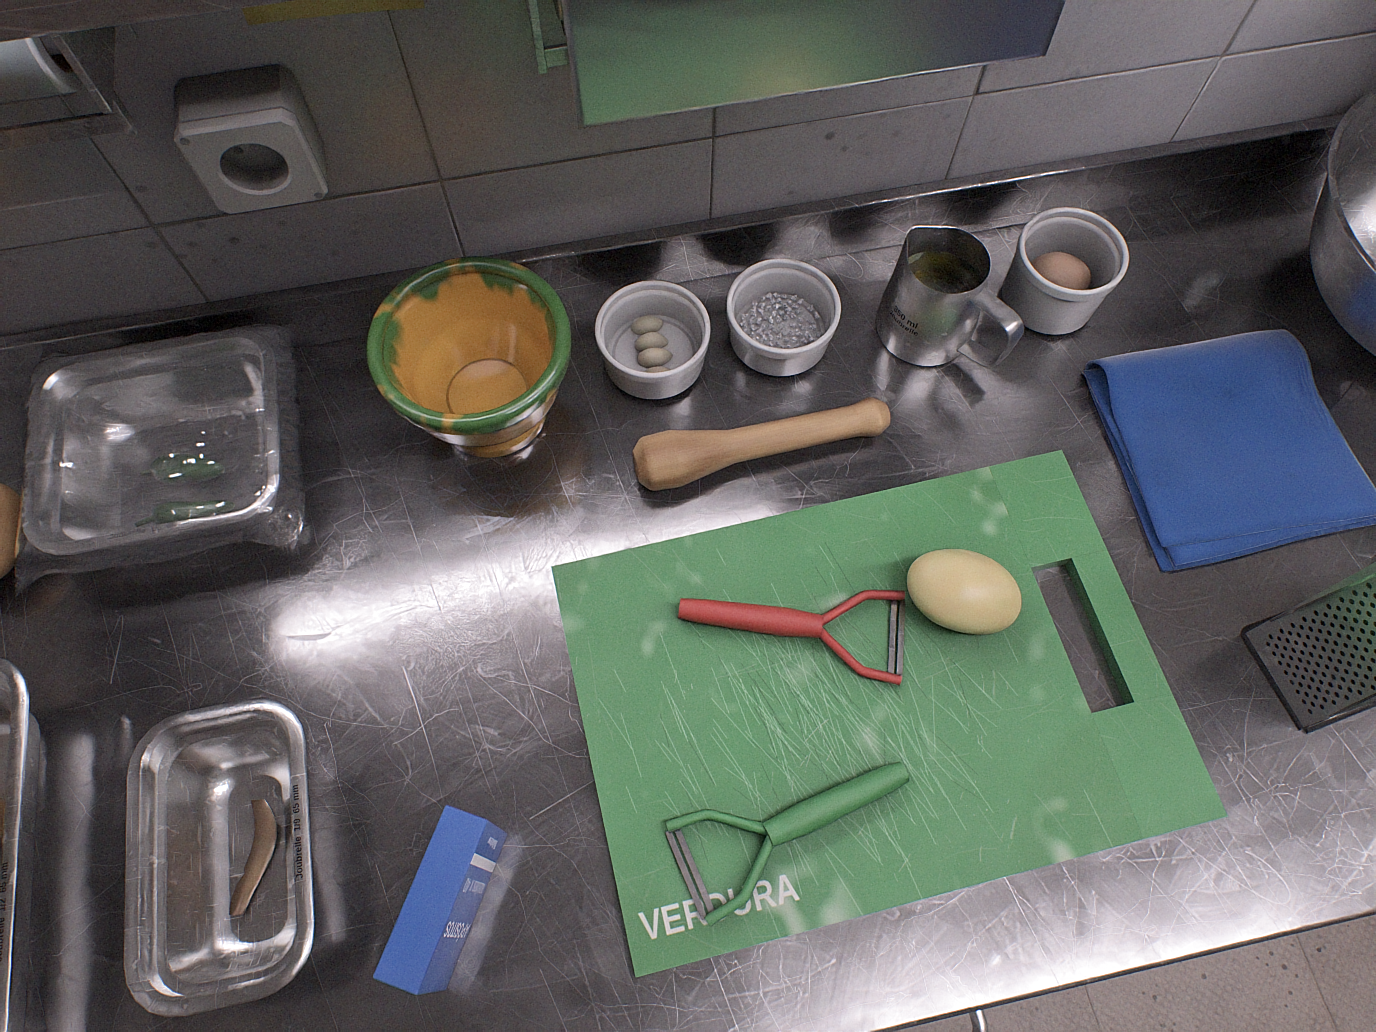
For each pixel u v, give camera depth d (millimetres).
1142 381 774
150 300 754
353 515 751
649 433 780
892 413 788
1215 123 827
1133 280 841
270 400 717
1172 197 877
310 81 610
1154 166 830
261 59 589
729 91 571
